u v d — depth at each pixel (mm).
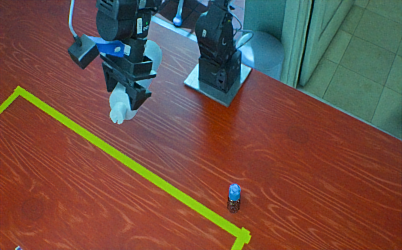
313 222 979
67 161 1085
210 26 1088
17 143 1120
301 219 984
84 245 950
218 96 1200
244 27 2367
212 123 1155
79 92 1227
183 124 1154
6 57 1319
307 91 2546
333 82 2589
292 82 2451
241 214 994
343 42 2806
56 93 1226
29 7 1470
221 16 1076
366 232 962
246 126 1148
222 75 1158
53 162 1084
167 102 1201
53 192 1032
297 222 980
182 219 988
